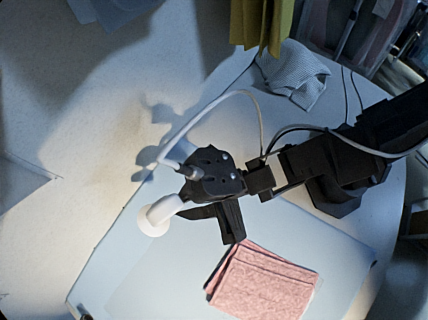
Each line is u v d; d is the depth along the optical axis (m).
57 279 0.232
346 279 0.276
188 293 0.304
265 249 0.339
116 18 0.104
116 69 0.211
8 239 0.112
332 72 0.608
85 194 0.267
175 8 0.222
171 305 0.289
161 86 0.320
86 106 0.198
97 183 0.288
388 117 0.108
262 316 0.257
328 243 0.328
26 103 0.110
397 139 0.105
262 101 0.537
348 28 0.524
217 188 0.129
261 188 0.183
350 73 0.609
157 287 0.311
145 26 0.204
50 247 0.206
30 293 0.145
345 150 0.142
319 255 0.319
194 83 0.410
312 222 0.357
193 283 0.316
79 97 0.180
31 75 0.101
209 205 0.217
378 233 0.314
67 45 0.123
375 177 0.241
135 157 0.364
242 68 0.597
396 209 0.331
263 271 0.307
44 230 0.188
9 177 0.093
